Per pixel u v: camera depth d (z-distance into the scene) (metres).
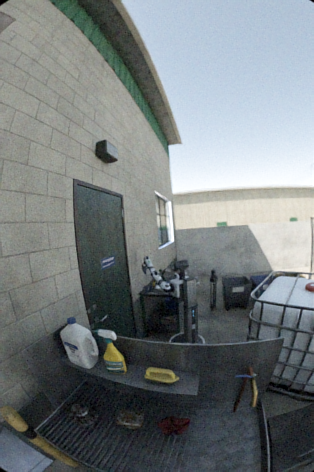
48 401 0.669
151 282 3.148
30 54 0.512
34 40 0.441
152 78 2.801
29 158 0.871
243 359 0.590
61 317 1.091
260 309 1.313
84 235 1.491
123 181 2.353
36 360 0.570
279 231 5.250
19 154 0.784
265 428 0.336
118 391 0.802
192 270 6.210
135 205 2.755
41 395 0.645
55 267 1.118
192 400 0.670
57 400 0.570
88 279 1.491
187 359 0.661
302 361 0.868
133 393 0.770
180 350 0.666
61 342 0.778
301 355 0.907
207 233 5.984
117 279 2.026
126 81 2.345
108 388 0.806
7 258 0.732
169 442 0.433
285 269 5.244
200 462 0.263
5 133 0.635
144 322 2.648
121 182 2.287
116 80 2.028
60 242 1.193
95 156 1.673
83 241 1.472
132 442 0.431
